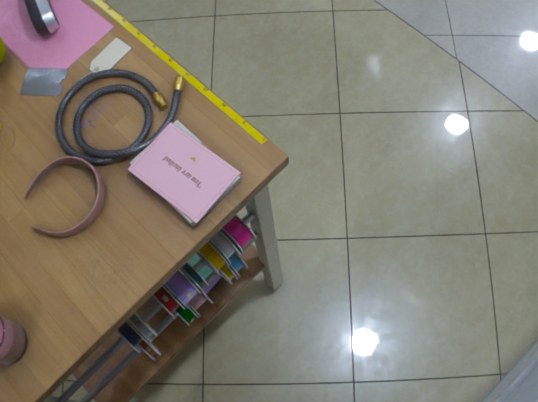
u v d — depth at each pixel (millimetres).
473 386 1752
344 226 1960
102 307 983
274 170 1059
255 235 1398
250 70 2194
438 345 1805
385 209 1974
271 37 2243
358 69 2172
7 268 1016
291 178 2031
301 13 2278
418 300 1859
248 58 2214
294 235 1958
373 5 2277
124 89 1120
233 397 1783
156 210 1041
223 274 1360
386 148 2052
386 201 1983
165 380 1810
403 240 1932
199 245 1028
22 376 946
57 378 943
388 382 1774
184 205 1017
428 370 1779
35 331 973
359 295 1876
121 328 1196
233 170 1035
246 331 1854
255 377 1801
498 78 2133
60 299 991
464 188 1985
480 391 1745
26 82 1155
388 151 2048
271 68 2192
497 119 2072
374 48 2203
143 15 2319
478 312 1834
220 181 1029
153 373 1566
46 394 947
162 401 1787
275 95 2150
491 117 2076
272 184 2026
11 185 1075
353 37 2225
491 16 2237
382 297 1870
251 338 1845
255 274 1651
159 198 1049
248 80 2179
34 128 1116
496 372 1762
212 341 1848
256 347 1835
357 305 1865
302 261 1926
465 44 2193
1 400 932
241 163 1064
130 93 1121
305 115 2114
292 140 2082
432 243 1923
